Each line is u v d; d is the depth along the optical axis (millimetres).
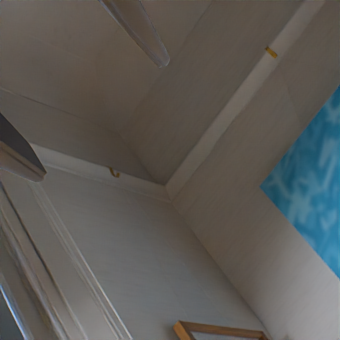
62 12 2193
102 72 2398
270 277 1919
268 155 2009
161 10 2334
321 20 1989
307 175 1860
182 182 2180
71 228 1680
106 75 2406
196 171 2165
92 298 1498
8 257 1648
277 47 2046
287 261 1896
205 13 2282
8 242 1670
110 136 2341
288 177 1896
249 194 2022
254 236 1981
